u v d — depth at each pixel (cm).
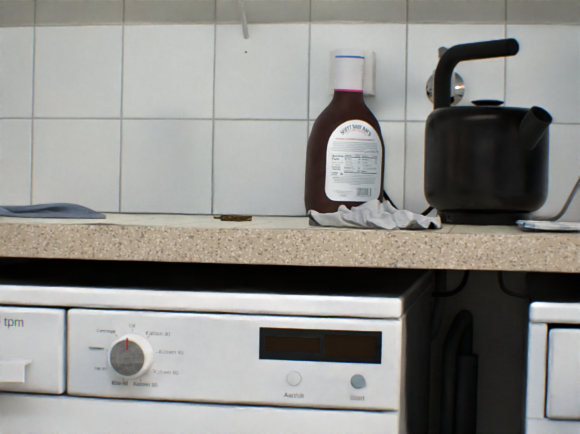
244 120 206.0
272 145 205.3
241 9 201.3
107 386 148.2
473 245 139.6
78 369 148.7
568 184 197.8
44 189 211.8
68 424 149.5
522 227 151.4
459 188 169.4
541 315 140.0
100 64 209.7
